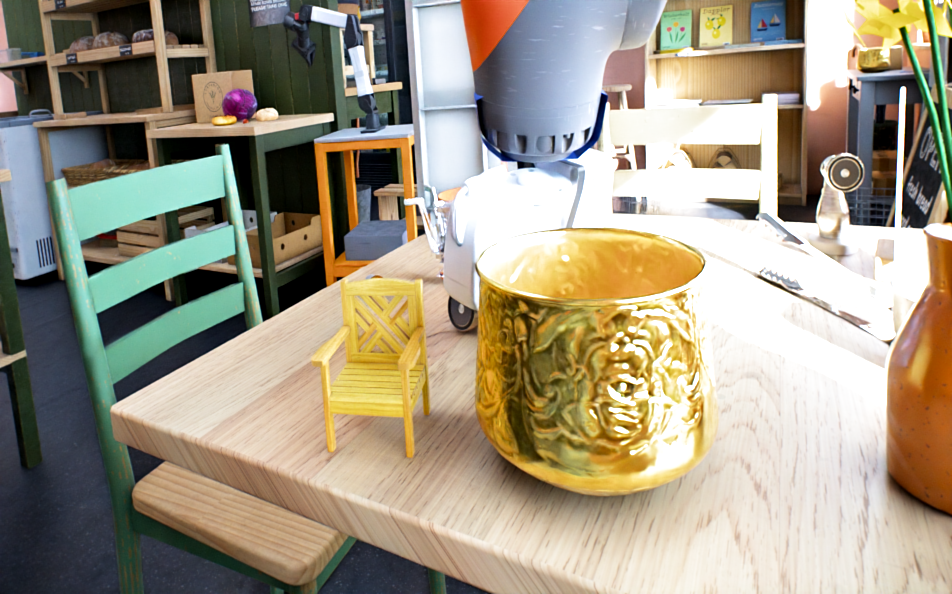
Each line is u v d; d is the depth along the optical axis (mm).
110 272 958
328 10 2798
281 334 615
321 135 3051
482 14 447
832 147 4128
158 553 1472
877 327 520
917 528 311
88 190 938
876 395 426
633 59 4709
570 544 320
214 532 814
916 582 281
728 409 425
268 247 2734
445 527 339
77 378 2428
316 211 3232
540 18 425
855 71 3514
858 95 3352
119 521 927
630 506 343
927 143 1642
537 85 449
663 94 4622
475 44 468
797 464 365
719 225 852
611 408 315
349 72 3229
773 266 683
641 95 4718
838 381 447
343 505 374
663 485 357
